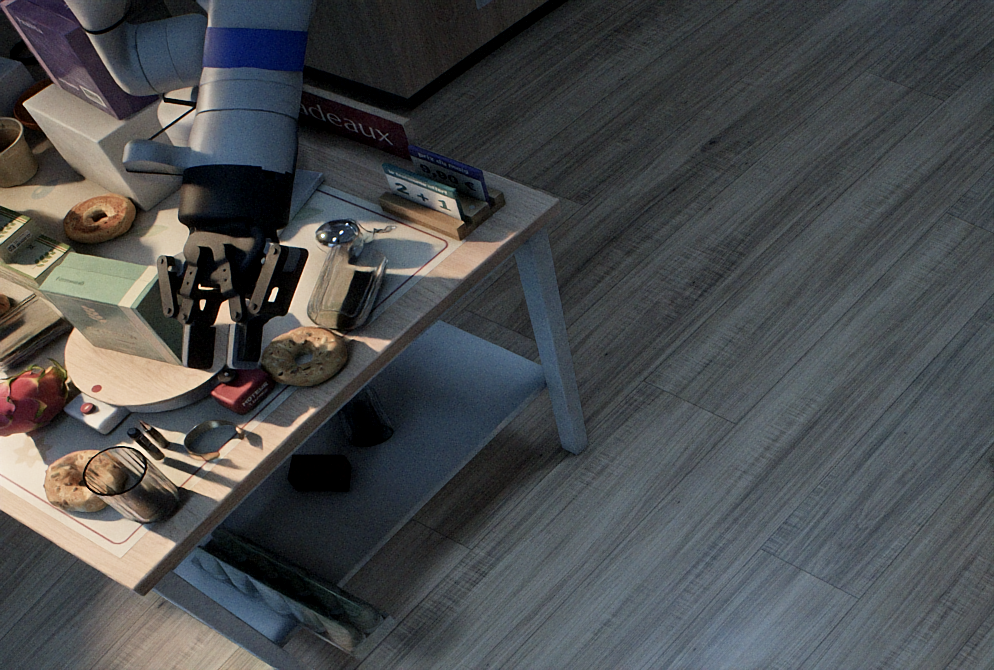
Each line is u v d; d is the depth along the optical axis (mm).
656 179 2231
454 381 1804
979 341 2095
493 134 2286
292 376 1225
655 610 1974
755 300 2137
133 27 1001
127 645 2000
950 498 2009
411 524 2038
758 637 1954
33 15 1041
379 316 1271
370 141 1332
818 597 1969
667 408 2079
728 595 1976
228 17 700
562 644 1965
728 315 2130
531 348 2127
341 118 1307
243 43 708
